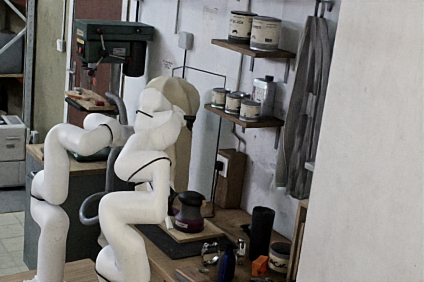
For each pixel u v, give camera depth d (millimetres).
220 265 2259
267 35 2561
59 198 2250
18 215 4652
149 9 3638
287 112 2560
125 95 3955
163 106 2023
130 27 3479
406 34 1396
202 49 3202
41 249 2296
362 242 1538
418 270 1404
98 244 3592
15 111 5871
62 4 4752
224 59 3047
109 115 3643
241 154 2907
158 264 2360
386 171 1464
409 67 1394
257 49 2583
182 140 3007
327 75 2413
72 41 4628
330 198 1621
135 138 1835
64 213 2284
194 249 2501
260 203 2874
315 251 1678
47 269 2307
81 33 3418
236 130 2997
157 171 1717
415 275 1411
